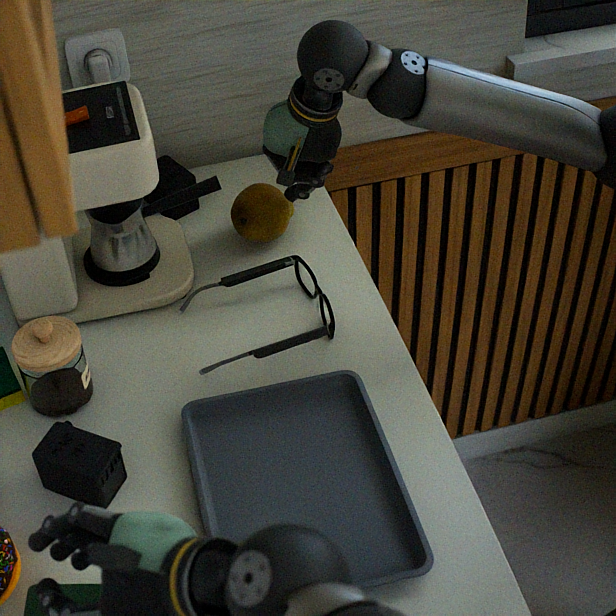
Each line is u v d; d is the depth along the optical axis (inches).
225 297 42.64
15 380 39.77
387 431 34.54
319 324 39.96
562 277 60.52
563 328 63.48
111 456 33.80
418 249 57.77
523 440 71.91
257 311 41.44
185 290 42.82
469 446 71.61
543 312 62.18
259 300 42.00
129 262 43.16
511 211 56.30
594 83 50.57
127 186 38.17
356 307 40.30
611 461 68.95
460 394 67.16
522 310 61.85
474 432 70.80
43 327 36.72
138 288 43.09
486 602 27.99
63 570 32.65
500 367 65.59
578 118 33.81
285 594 18.45
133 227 42.50
